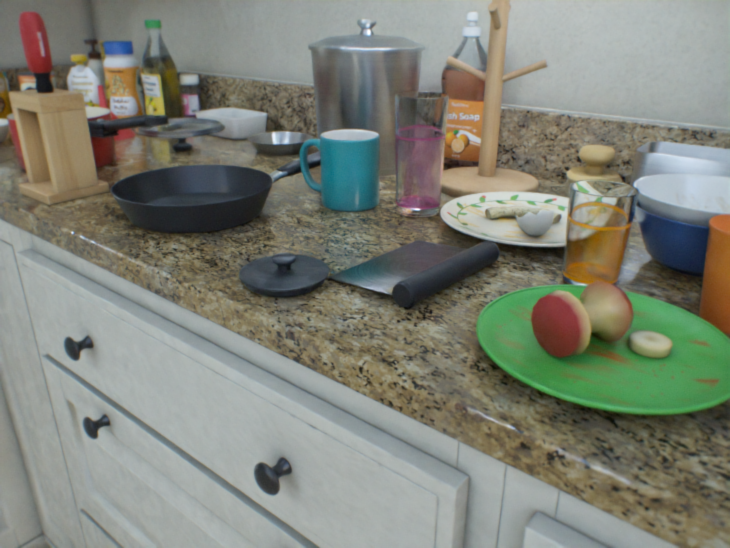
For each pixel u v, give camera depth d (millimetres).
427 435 459
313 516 557
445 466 450
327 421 500
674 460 371
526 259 669
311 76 1278
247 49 1375
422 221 787
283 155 1137
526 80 986
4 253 935
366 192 815
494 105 879
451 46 1052
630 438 390
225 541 703
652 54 858
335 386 512
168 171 869
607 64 900
